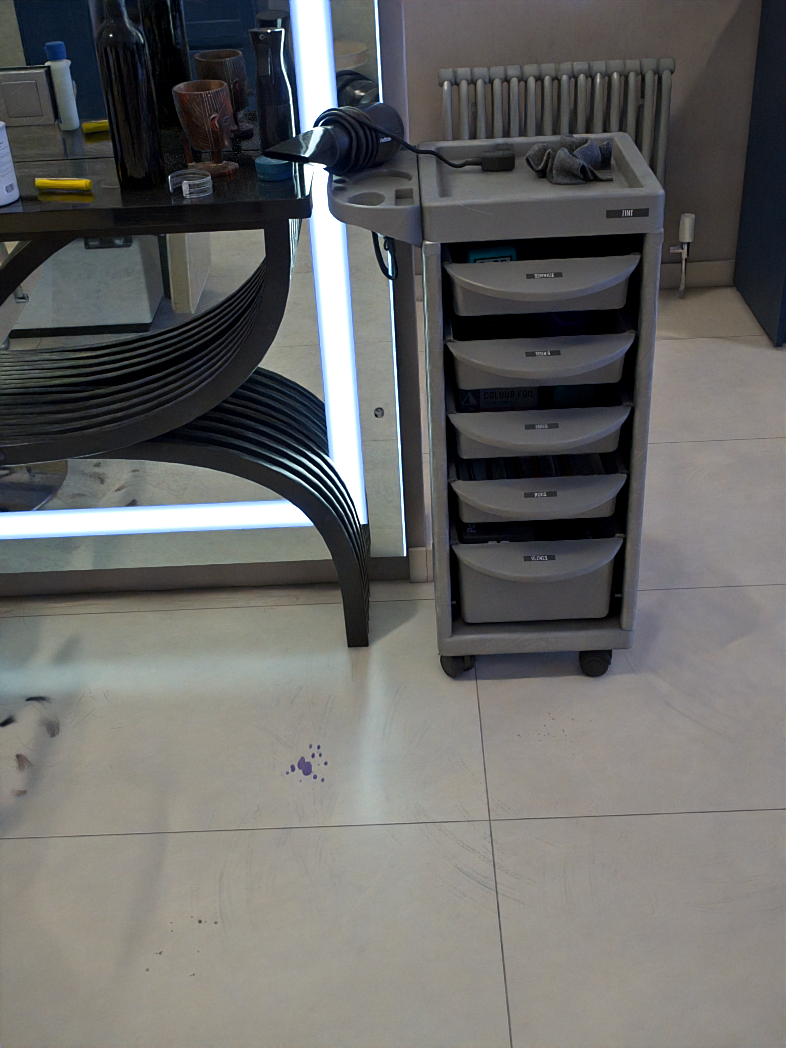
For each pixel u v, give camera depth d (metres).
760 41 3.337
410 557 2.440
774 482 2.739
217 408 2.214
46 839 1.924
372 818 1.928
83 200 1.801
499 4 3.323
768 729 2.057
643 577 2.451
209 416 2.178
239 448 2.122
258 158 1.850
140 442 2.070
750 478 2.759
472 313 1.814
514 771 2.002
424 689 2.189
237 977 1.687
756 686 2.152
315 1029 1.611
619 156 1.902
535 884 1.800
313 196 1.835
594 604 2.096
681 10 3.332
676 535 2.575
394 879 1.821
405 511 2.397
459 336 2.054
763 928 1.713
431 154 1.902
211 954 1.722
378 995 1.651
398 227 1.730
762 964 1.663
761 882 1.782
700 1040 1.570
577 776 1.985
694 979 1.648
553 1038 1.583
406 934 1.734
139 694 2.217
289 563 2.461
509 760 2.024
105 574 2.474
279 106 1.870
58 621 2.421
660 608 2.360
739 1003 1.613
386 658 2.270
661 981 1.648
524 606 2.098
